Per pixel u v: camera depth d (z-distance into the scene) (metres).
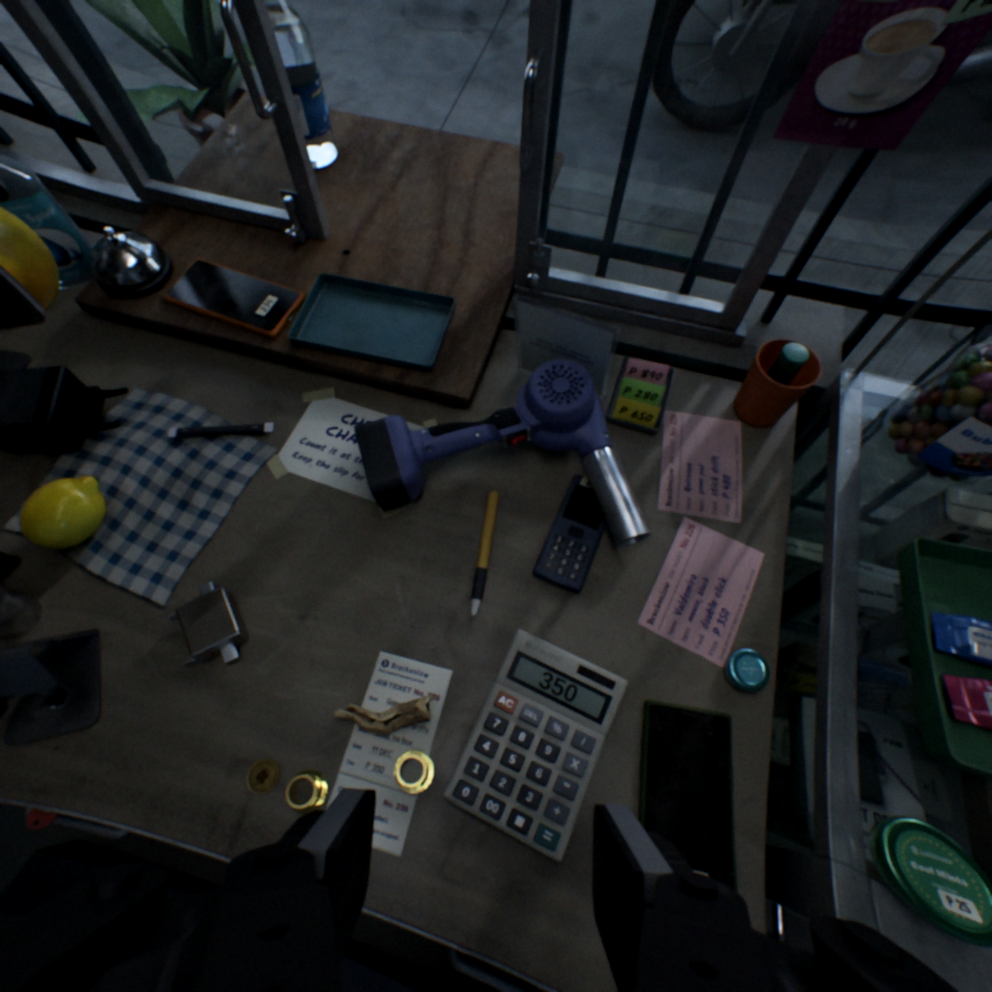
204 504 0.639
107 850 1.149
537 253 0.680
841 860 0.450
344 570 0.606
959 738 0.481
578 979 0.461
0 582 0.601
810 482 1.006
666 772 0.513
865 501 1.109
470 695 0.551
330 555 0.613
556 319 0.583
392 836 0.500
